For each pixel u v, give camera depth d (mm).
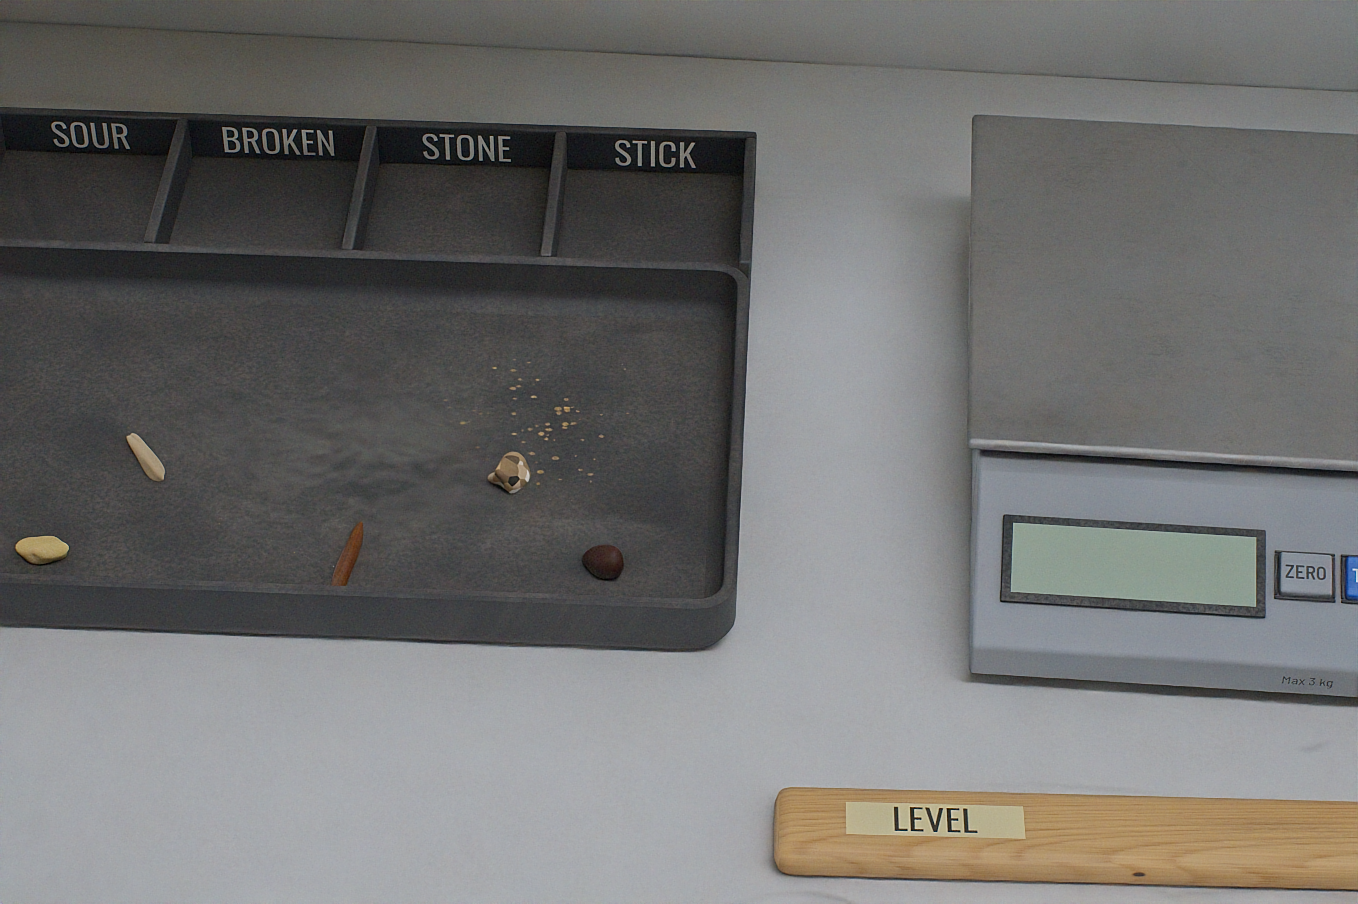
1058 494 928
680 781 894
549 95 1147
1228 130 1049
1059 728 911
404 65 1161
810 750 903
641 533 966
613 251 1070
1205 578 915
